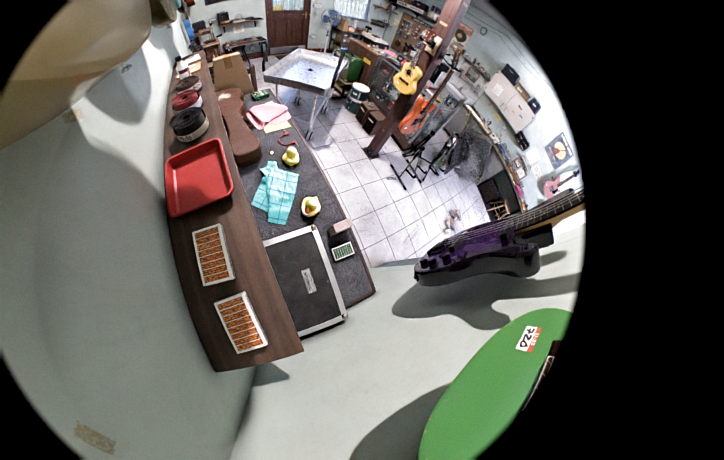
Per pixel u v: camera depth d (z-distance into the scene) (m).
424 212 1.603
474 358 0.055
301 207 0.760
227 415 0.169
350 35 2.190
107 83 0.130
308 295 0.554
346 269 0.708
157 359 0.136
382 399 0.148
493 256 0.142
